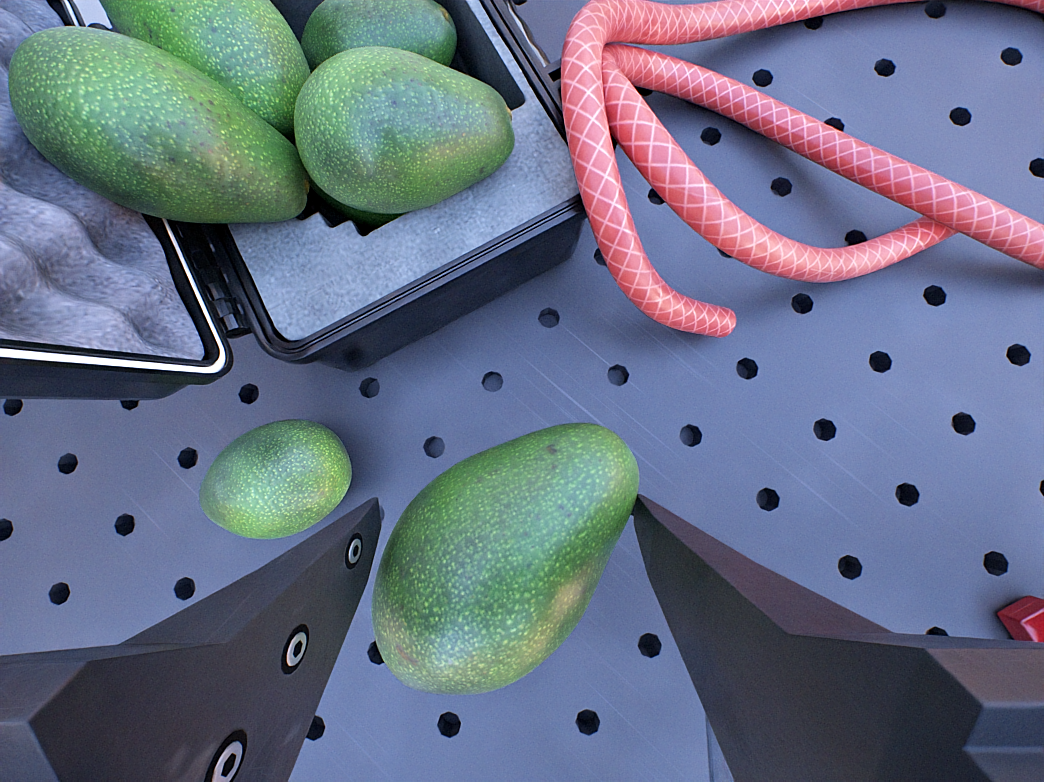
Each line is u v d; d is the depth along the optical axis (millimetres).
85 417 259
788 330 247
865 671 54
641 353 249
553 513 103
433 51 212
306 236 196
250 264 196
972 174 254
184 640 66
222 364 174
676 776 219
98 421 258
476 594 97
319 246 195
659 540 104
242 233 198
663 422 243
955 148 256
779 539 232
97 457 256
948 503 231
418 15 205
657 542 105
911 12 269
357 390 254
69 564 248
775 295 250
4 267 124
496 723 226
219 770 64
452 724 237
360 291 192
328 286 193
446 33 211
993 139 256
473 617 96
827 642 59
